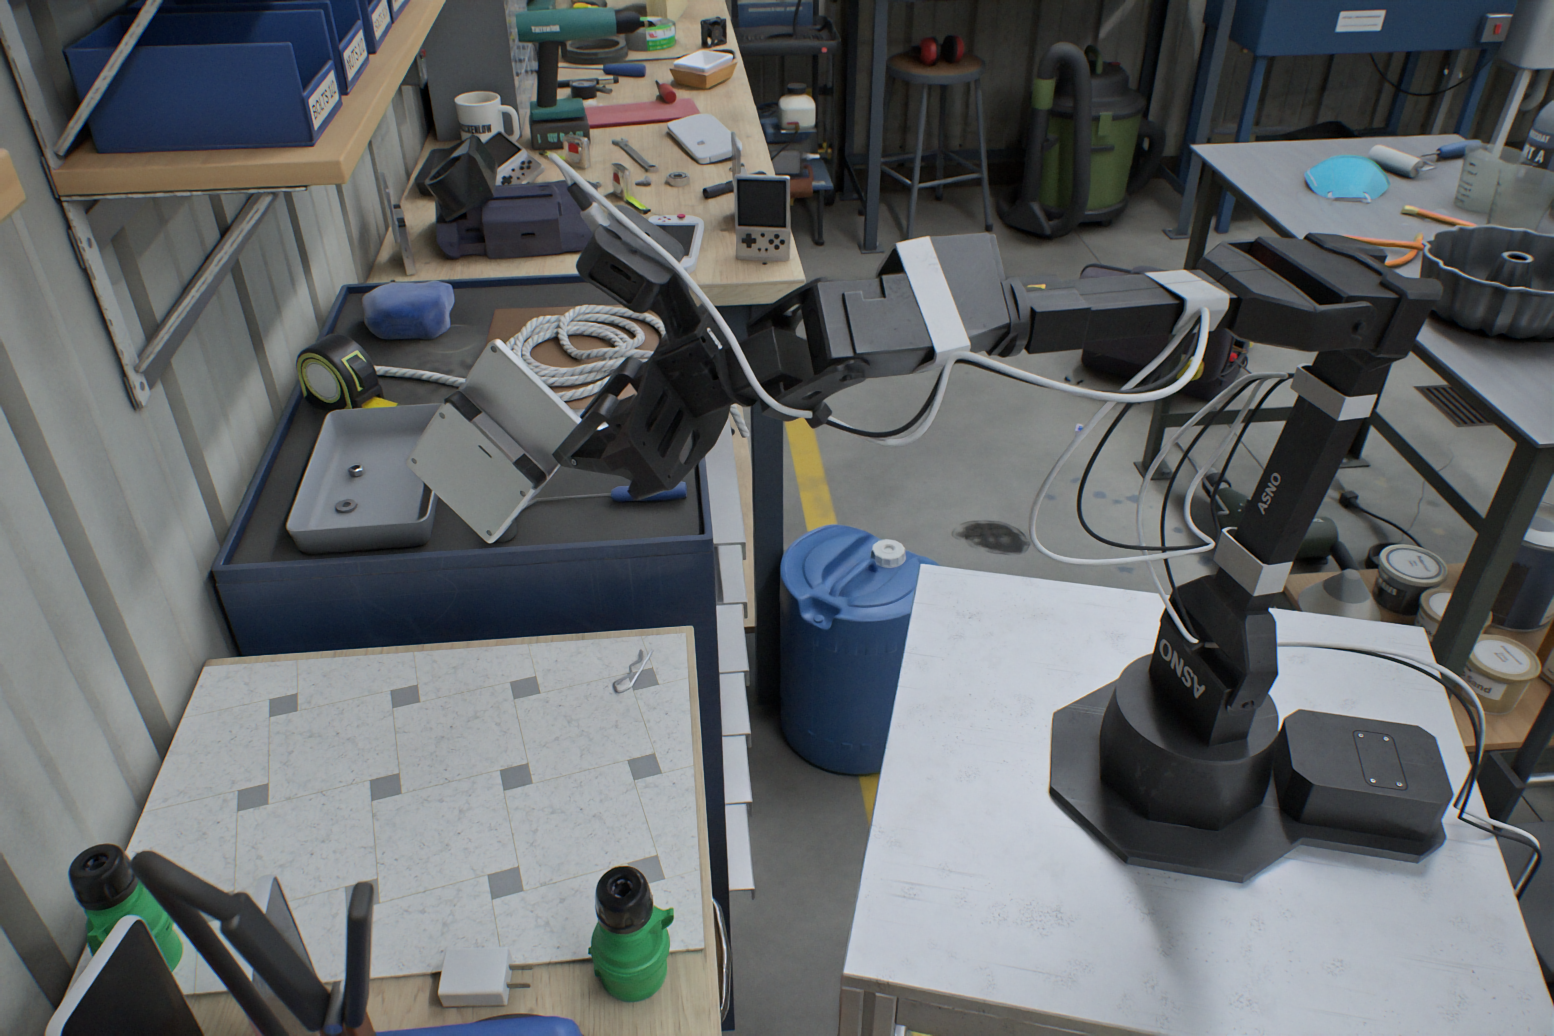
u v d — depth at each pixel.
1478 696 2.011
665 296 0.651
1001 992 0.816
